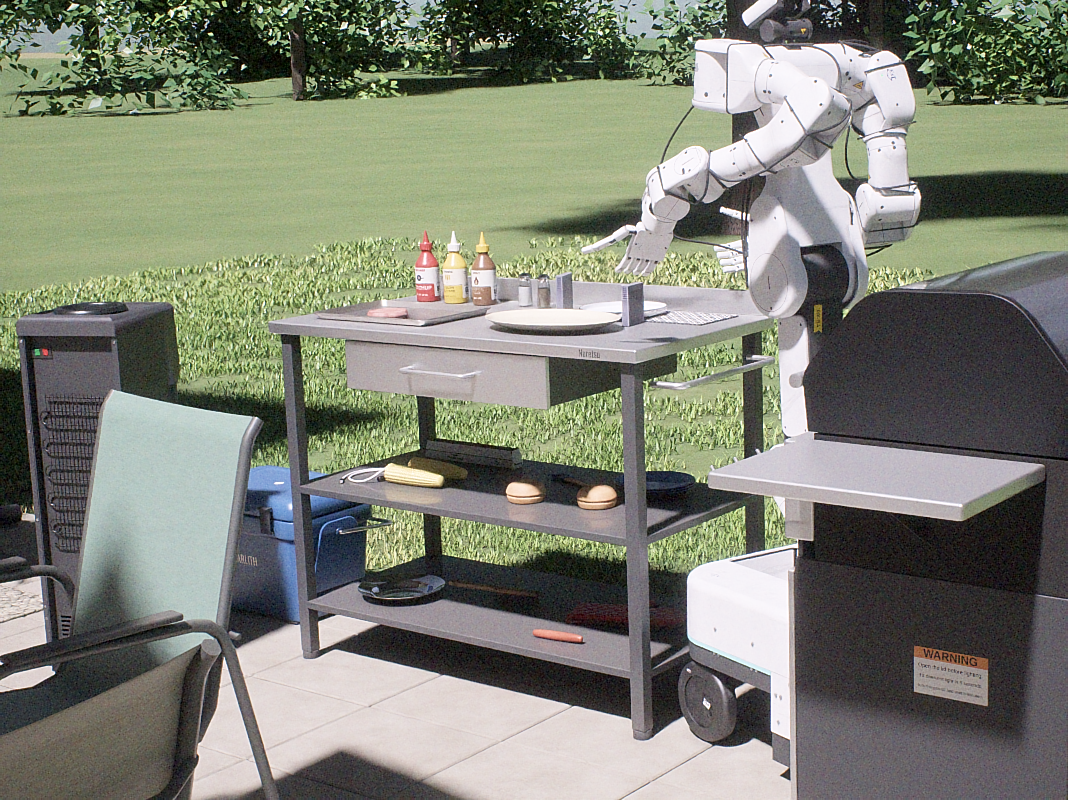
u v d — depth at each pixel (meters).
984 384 2.767
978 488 2.586
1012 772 2.853
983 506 2.554
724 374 3.986
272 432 7.728
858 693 3.009
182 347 10.280
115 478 3.305
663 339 3.952
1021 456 2.753
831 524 2.986
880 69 3.846
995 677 2.844
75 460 4.454
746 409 4.283
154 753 1.817
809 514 3.010
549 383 4.019
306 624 4.655
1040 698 2.801
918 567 2.897
